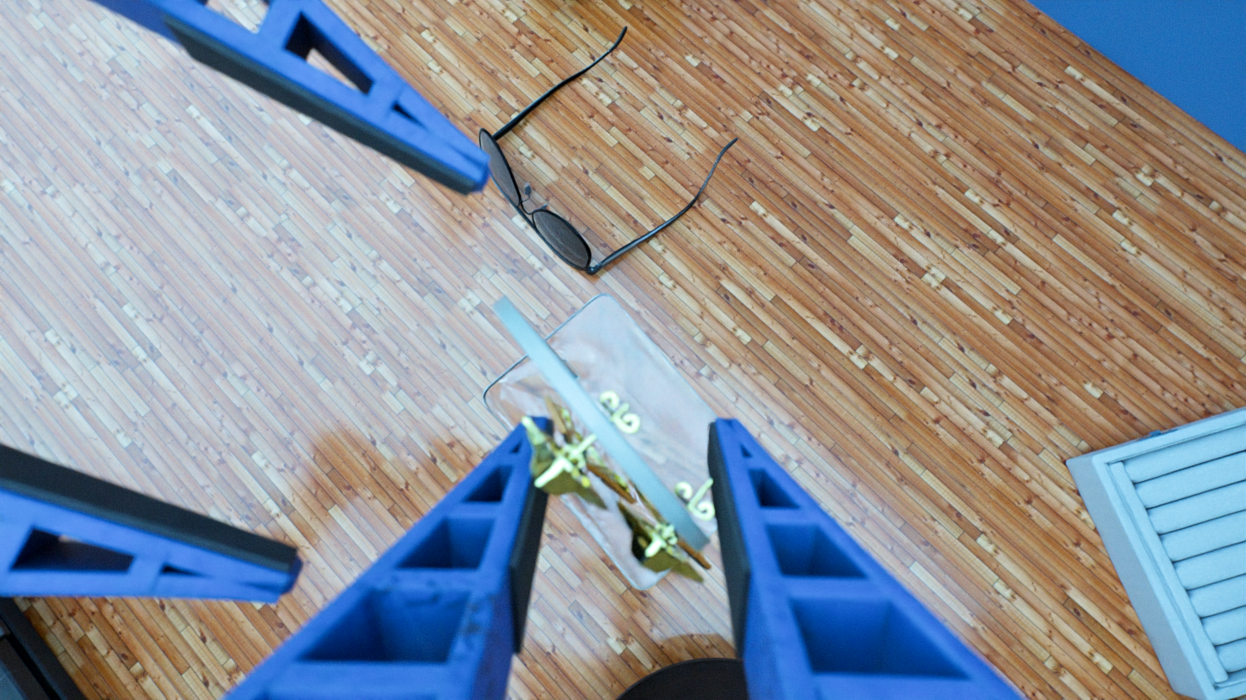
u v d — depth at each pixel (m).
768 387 0.507
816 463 0.493
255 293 0.537
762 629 0.077
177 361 0.526
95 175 0.565
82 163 0.568
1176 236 0.525
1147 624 0.456
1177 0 0.498
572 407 0.100
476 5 0.593
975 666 0.069
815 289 0.524
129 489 0.100
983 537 0.478
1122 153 0.542
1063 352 0.507
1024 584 0.471
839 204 0.540
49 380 0.525
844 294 0.522
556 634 0.472
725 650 0.466
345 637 0.077
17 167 0.569
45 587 0.088
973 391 0.502
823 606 0.079
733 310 0.522
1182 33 0.510
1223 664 0.435
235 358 0.525
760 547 0.087
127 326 0.534
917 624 0.075
